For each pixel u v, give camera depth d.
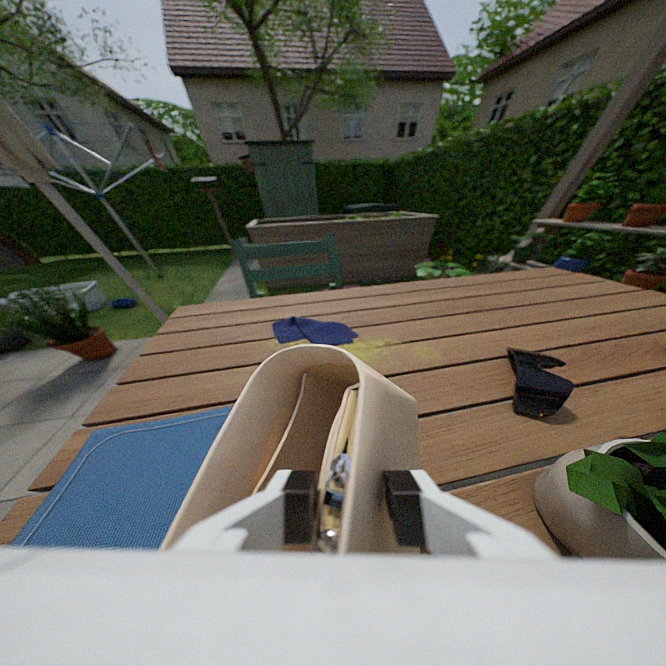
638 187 1.275
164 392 0.313
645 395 0.277
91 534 0.180
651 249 1.284
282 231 1.958
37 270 3.362
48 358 1.459
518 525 0.175
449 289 0.601
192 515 0.083
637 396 0.276
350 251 2.209
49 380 1.272
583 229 1.562
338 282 1.020
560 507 0.152
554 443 0.230
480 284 0.634
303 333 0.430
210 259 3.794
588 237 1.545
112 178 3.310
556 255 1.752
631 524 0.114
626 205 1.347
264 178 3.140
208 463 0.091
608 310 0.467
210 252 4.321
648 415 0.253
